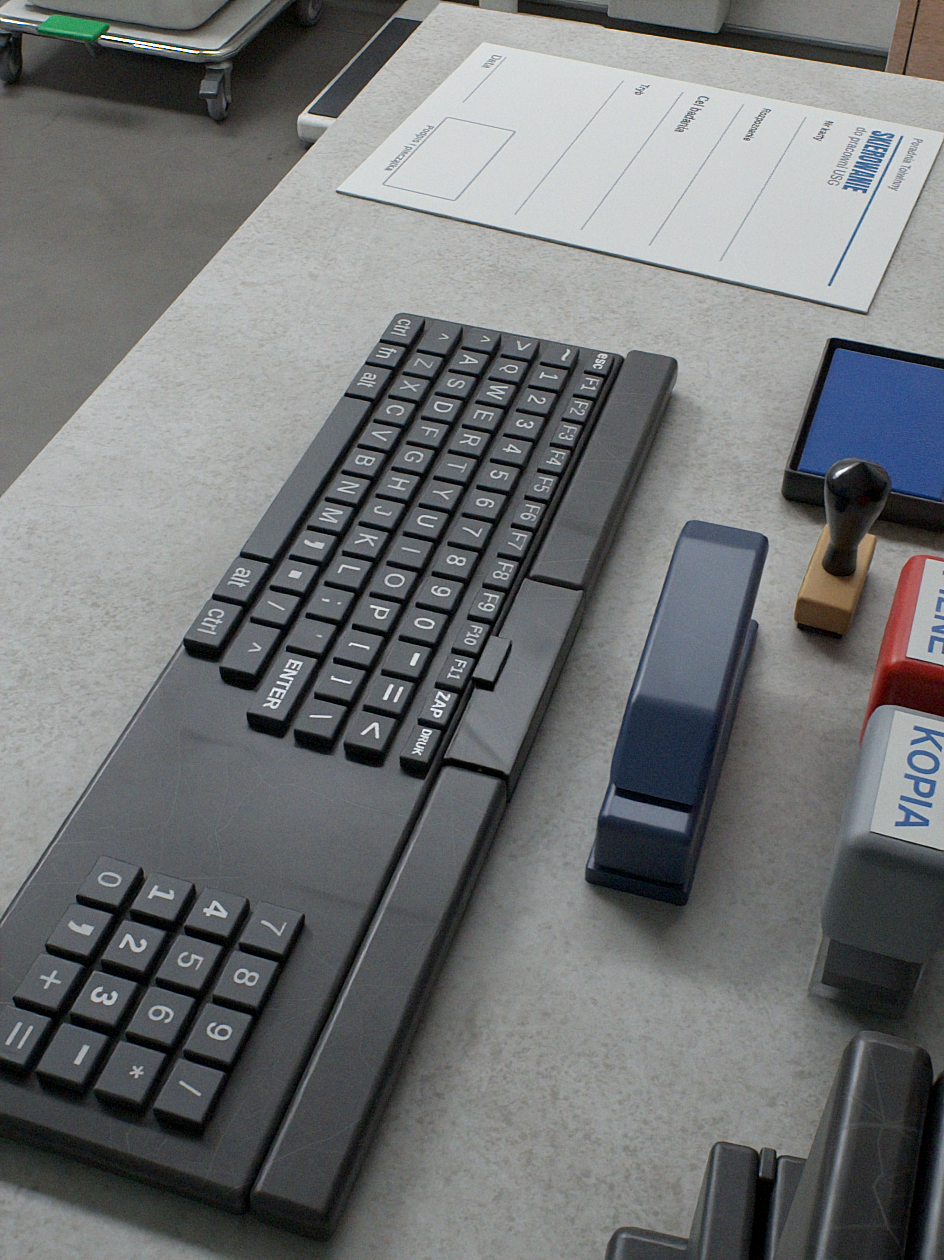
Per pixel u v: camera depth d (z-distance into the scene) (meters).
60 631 0.618
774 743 0.581
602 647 0.616
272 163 2.416
